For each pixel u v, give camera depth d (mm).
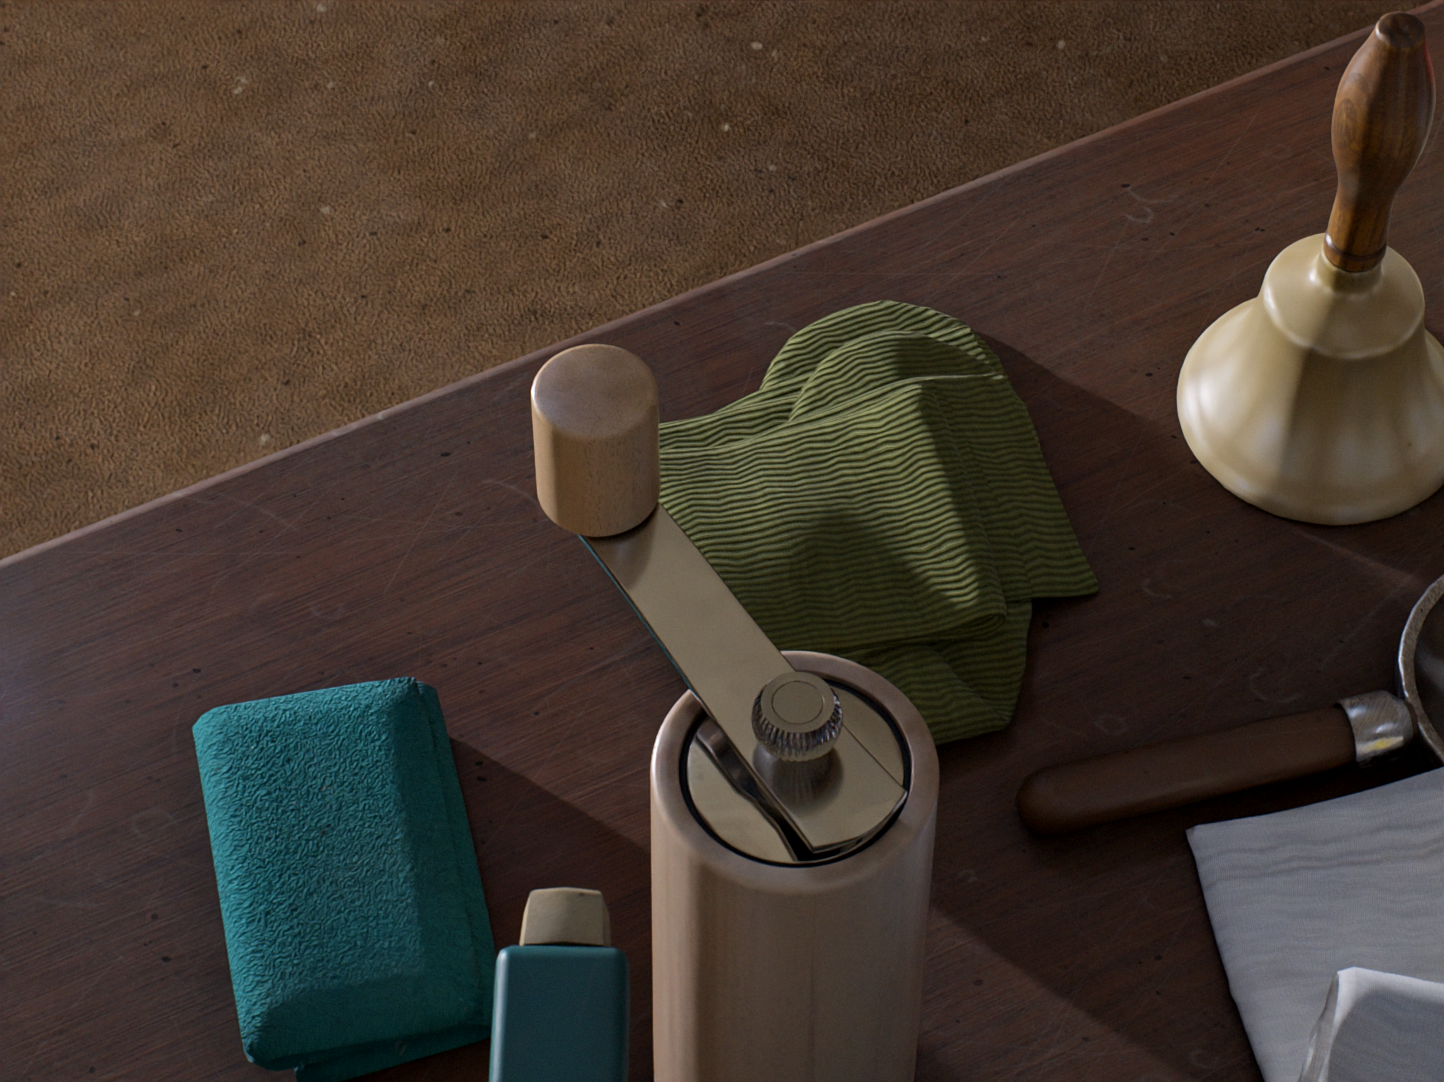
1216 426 1182
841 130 2300
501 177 2273
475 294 2220
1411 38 1076
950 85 2322
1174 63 2337
